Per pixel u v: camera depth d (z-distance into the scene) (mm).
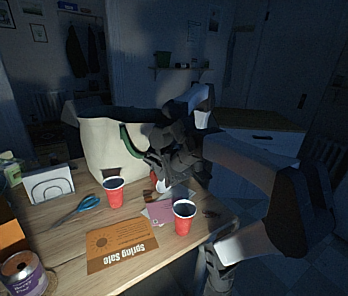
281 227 266
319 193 274
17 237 458
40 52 2922
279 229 270
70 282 499
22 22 2688
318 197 276
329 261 1398
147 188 855
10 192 772
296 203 240
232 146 354
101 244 597
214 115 1806
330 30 1847
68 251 571
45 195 735
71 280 503
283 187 252
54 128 3142
